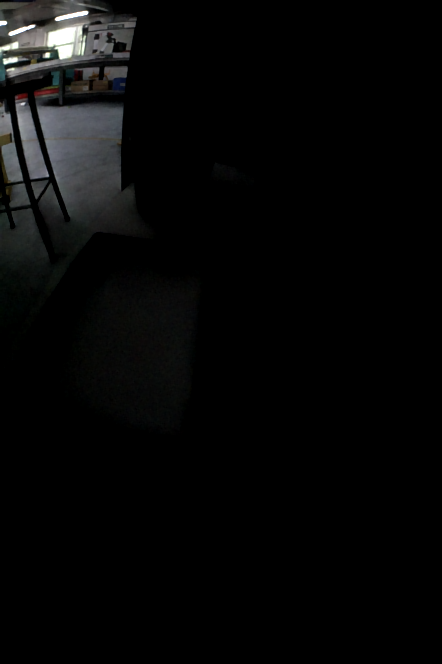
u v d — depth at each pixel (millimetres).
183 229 718
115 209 707
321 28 343
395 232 297
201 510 326
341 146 484
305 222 662
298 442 296
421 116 225
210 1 292
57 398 352
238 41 459
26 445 298
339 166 488
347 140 455
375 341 311
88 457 326
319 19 287
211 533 168
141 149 509
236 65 531
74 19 3389
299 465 424
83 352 414
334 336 420
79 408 356
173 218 699
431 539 132
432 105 198
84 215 926
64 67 1881
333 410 242
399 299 278
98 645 115
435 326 140
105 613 153
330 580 220
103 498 281
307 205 666
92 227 633
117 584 191
